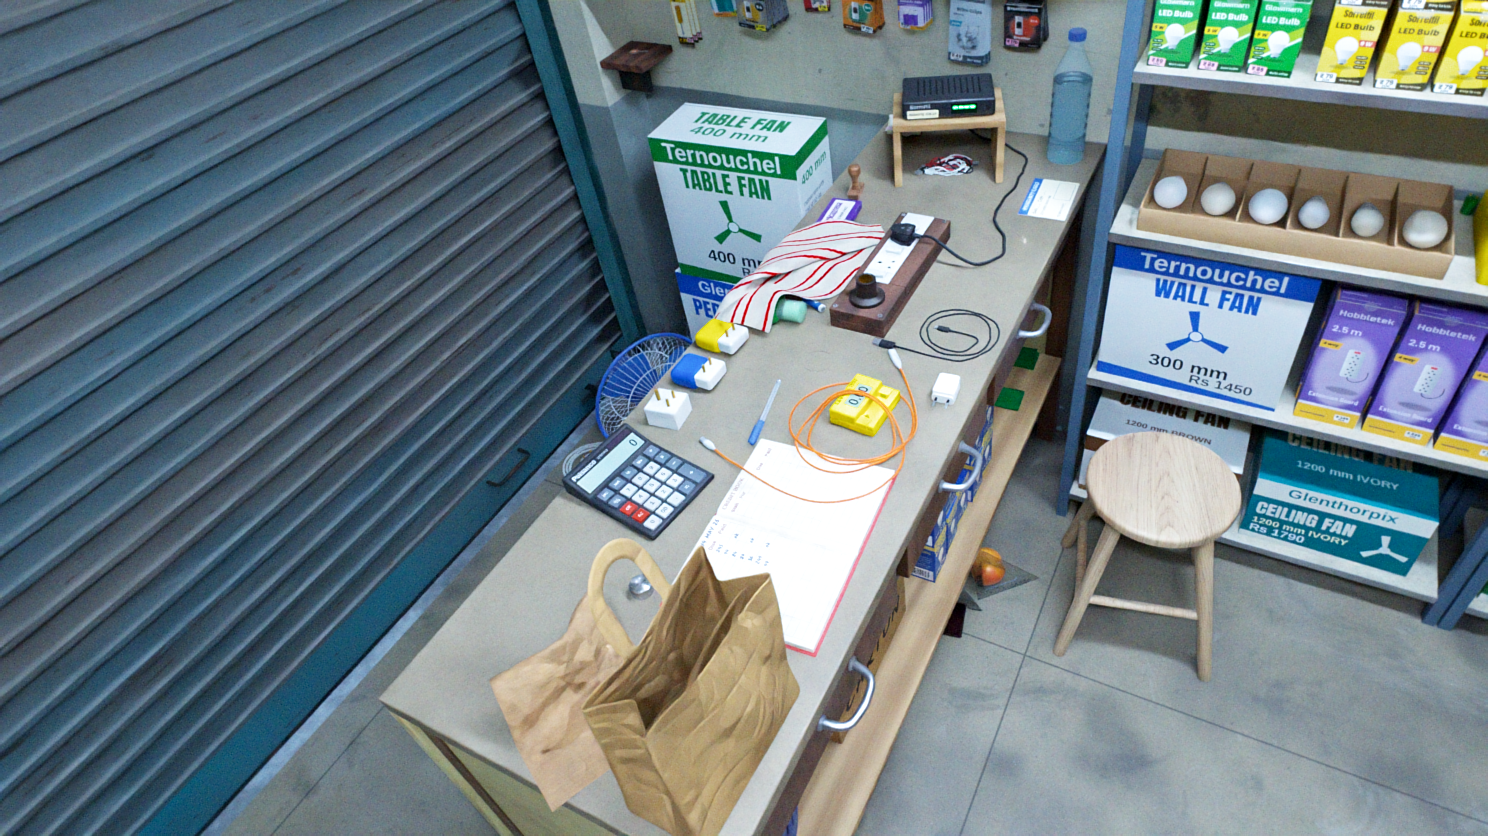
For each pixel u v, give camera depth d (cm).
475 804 127.5
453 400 224.0
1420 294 149.2
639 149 241.8
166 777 179.2
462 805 187.2
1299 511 194.7
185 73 150.3
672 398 137.1
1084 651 199.5
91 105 139.8
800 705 101.5
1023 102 191.1
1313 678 189.8
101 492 155.4
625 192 244.9
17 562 146.4
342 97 177.6
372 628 217.3
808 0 195.7
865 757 154.4
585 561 119.8
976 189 180.3
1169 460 180.9
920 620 173.4
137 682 169.2
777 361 146.6
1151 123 181.6
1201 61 143.5
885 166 190.8
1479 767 173.4
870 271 155.1
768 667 91.1
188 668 176.6
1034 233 166.8
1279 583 207.5
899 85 202.0
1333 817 169.3
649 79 224.2
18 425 141.4
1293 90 137.5
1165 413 210.4
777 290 150.0
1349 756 177.2
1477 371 155.9
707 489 127.3
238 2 155.9
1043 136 193.8
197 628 177.4
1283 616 201.2
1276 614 201.7
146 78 145.9
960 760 184.1
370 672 213.4
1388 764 175.4
